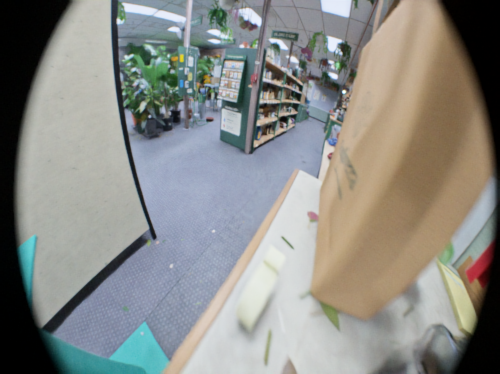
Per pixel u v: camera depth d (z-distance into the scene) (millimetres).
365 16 1440
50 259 322
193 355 102
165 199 1488
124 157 684
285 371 104
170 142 2592
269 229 240
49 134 256
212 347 112
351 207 133
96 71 371
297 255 212
